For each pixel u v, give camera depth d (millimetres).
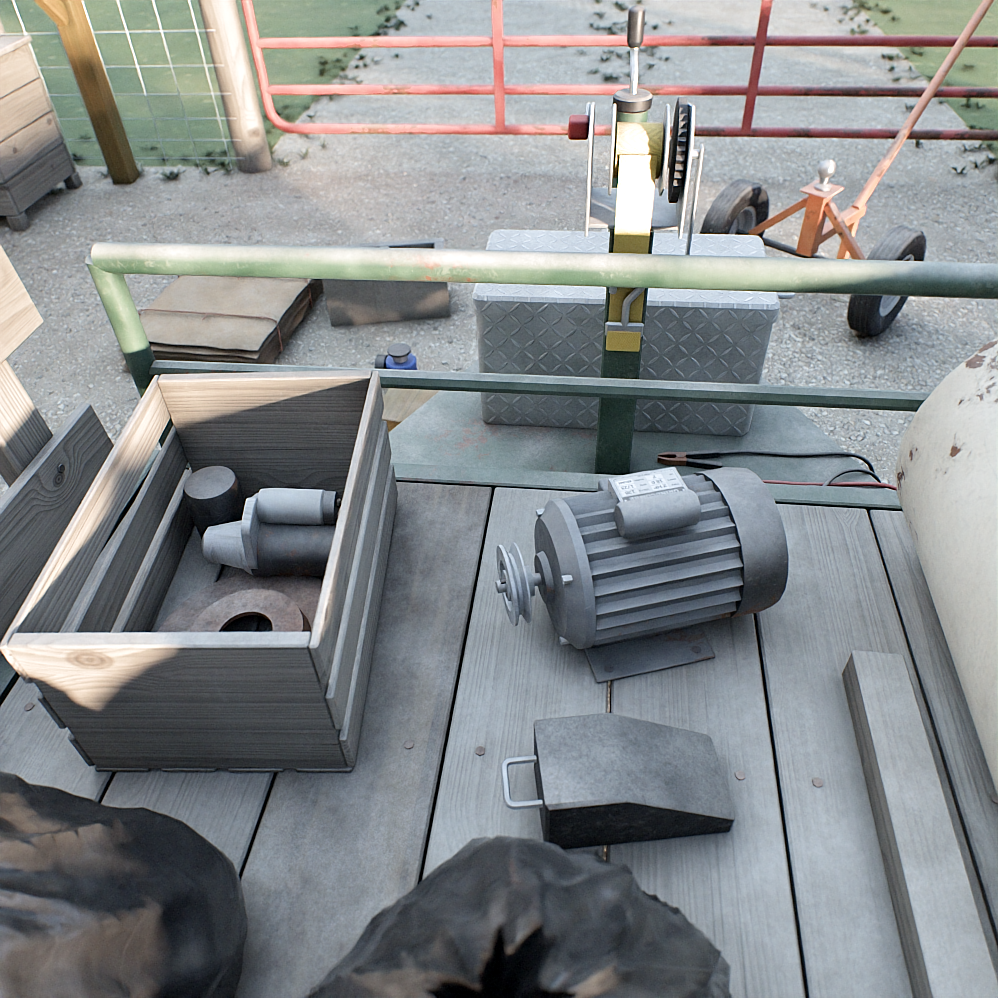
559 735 826
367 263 1028
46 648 758
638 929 573
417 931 569
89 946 579
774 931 774
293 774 914
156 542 1089
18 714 983
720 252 1430
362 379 1072
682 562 916
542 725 835
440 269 1019
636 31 1505
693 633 1032
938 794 817
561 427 1518
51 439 1154
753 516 926
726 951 763
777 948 763
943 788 874
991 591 751
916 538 953
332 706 817
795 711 951
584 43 3143
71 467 1176
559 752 812
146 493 1048
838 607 1063
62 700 819
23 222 3238
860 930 773
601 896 585
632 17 1492
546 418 1503
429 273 1023
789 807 865
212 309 2496
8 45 3077
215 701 815
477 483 1265
